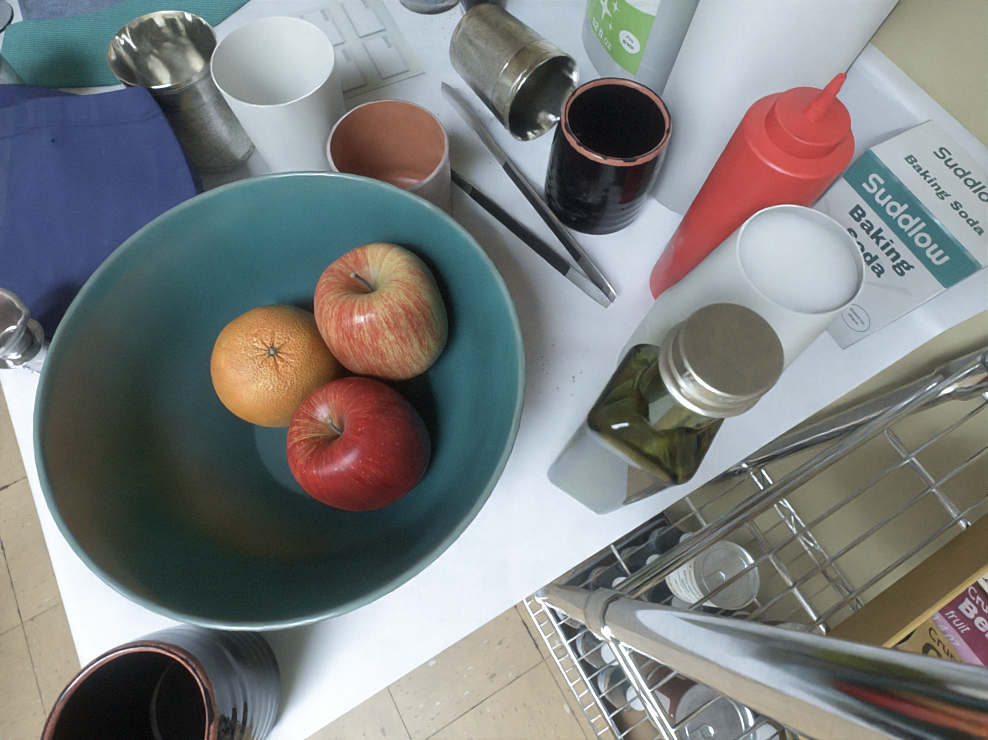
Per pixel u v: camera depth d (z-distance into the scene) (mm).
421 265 304
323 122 369
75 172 365
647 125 387
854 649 118
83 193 368
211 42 395
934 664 98
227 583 266
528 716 1097
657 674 618
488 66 418
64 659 1114
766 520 798
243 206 317
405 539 296
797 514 704
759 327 167
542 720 1095
